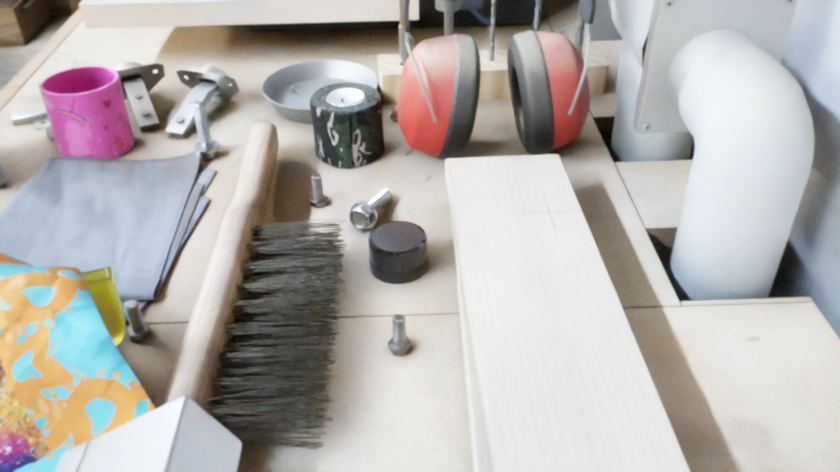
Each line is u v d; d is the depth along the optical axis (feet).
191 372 1.263
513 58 1.939
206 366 1.288
